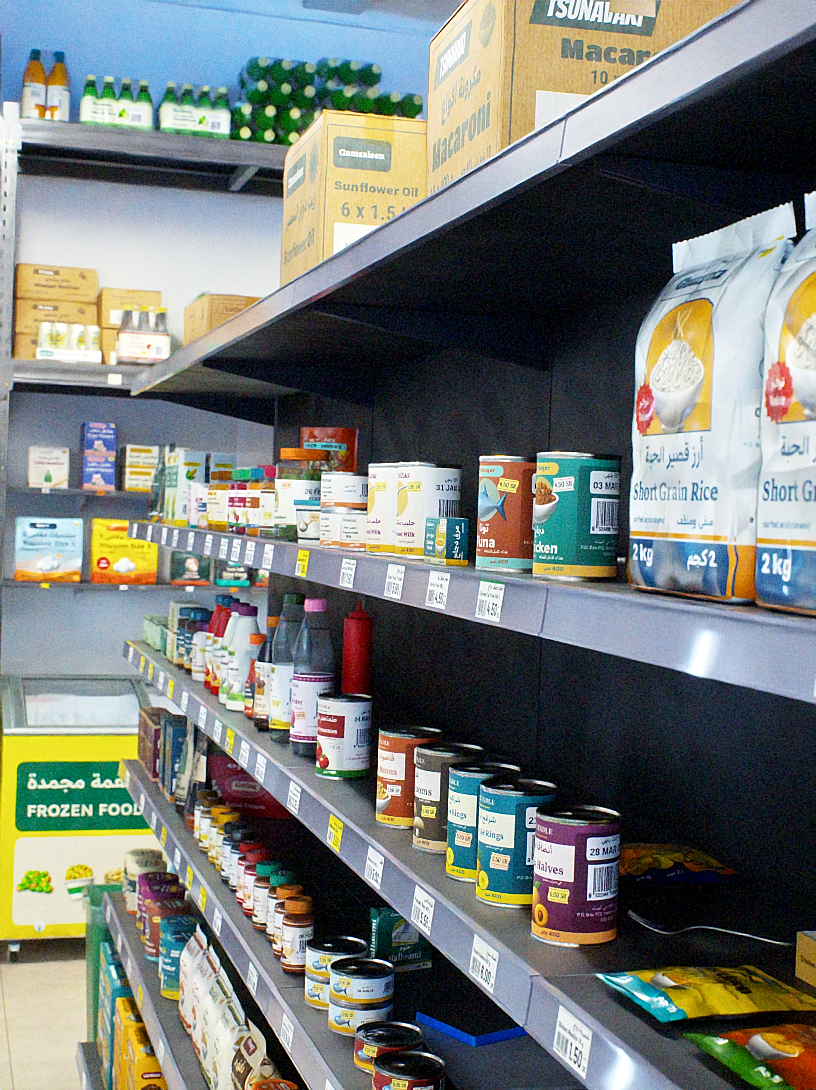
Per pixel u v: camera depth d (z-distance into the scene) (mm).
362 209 2510
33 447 5817
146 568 5943
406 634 2965
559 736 2218
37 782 5409
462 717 2632
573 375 2209
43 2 6055
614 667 2043
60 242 6099
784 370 974
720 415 1065
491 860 1475
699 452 1091
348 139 2502
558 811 1376
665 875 1524
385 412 3157
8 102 5452
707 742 1790
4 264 5464
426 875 1589
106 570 5902
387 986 2037
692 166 1260
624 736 2007
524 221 1536
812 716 1576
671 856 1562
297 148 2694
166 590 5953
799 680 868
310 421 3810
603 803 2027
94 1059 3999
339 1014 2030
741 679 929
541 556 1367
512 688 2406
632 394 2016
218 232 6268
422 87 6485
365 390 3252
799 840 1592
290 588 3972
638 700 1970
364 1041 1898
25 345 5909
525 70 1544
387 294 2093
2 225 5458
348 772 2124
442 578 1503
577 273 1851
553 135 1259
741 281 1074
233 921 2562
